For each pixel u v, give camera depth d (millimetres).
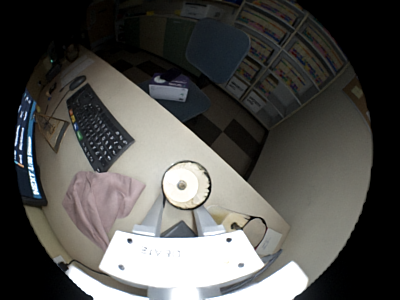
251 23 477
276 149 885
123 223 189
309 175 365
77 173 185
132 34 1178
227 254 59
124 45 1625
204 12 525
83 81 272
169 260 53
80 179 183
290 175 521
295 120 810
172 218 223
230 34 320
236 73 1103
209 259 55
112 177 211
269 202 539
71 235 104
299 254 125
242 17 461
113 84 305
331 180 198
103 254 129
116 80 314
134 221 198
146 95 316
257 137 1361
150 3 631
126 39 1359
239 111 1439
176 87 534
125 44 1603
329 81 297
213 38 392
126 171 233
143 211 213
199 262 53
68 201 147
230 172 293
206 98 697
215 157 297
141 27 971
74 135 213
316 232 132
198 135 1157
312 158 400
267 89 995
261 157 1068
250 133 1349
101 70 319
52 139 171
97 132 223
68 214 131
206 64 544
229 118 1342
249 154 1233
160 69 1414
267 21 346
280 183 566
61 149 183
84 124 218
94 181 190
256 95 1160
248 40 298
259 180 819
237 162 1158
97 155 204
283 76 734
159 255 56
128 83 319
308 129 551
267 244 227
